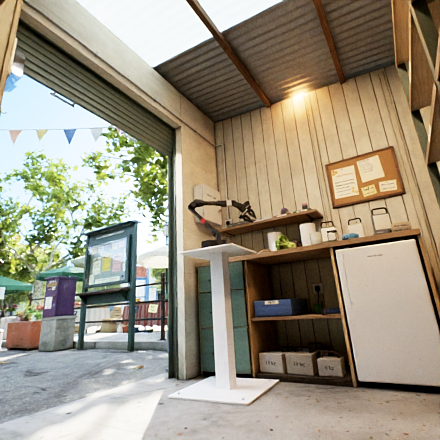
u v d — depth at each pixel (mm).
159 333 5775
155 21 2283
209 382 2071
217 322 2003
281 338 2546
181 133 2887
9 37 1055
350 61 2611
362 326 1813
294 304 2198
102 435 1301
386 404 1467
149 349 4285
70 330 5189
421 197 2232
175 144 2892
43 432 1379
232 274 2375
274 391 1803
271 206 2888
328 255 2376
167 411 1560
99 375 2650
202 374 2338
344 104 2721
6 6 1068
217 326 1996
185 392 1855
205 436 1224
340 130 2685
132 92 2419
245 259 2344
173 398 1787
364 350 1779
